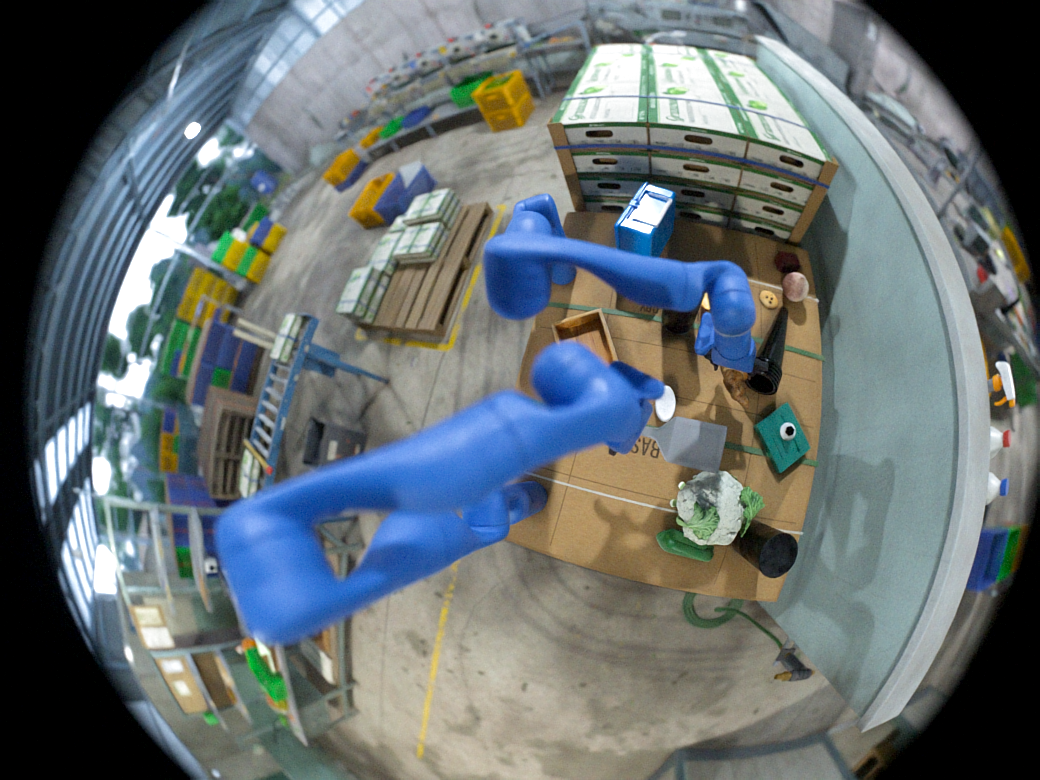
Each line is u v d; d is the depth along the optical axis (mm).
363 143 3086
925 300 204
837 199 475
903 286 272
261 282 4137
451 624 1552
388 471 180
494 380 1831
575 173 854
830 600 356
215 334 2405
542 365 268
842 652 216
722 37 942
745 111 486
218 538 111
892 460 308
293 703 871
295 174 5433
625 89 643
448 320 2030
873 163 235
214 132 2255
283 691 845
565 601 1404
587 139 700
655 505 702
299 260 3474
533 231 466
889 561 222
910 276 240
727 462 665
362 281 1978
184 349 3212
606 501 744
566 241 340
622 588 1335
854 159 308
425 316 1951
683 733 888
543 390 270
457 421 212
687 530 570
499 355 1860
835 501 496
